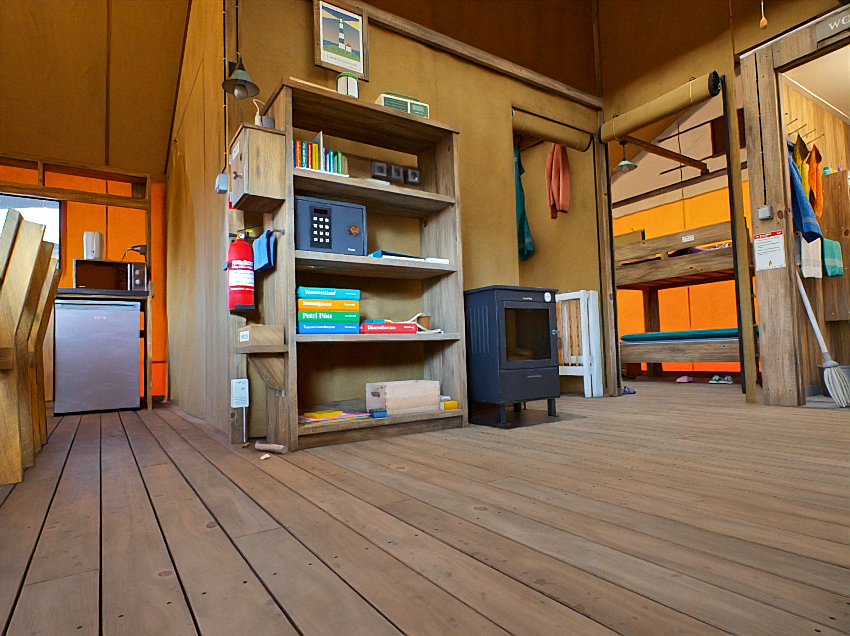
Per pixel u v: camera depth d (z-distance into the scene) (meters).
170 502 1.290
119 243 4.396
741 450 1.688
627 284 5.690
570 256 4.070
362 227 2.244
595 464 1.554
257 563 0.886
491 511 1.131
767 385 2.889
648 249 5.030
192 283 3.383
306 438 1.984
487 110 3.177
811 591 0.723
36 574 0.870
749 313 2.935
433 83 2.929
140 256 4.479
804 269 2.935
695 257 4.629
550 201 4.039
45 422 2.333
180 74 3.779
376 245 2.640
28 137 3.935
